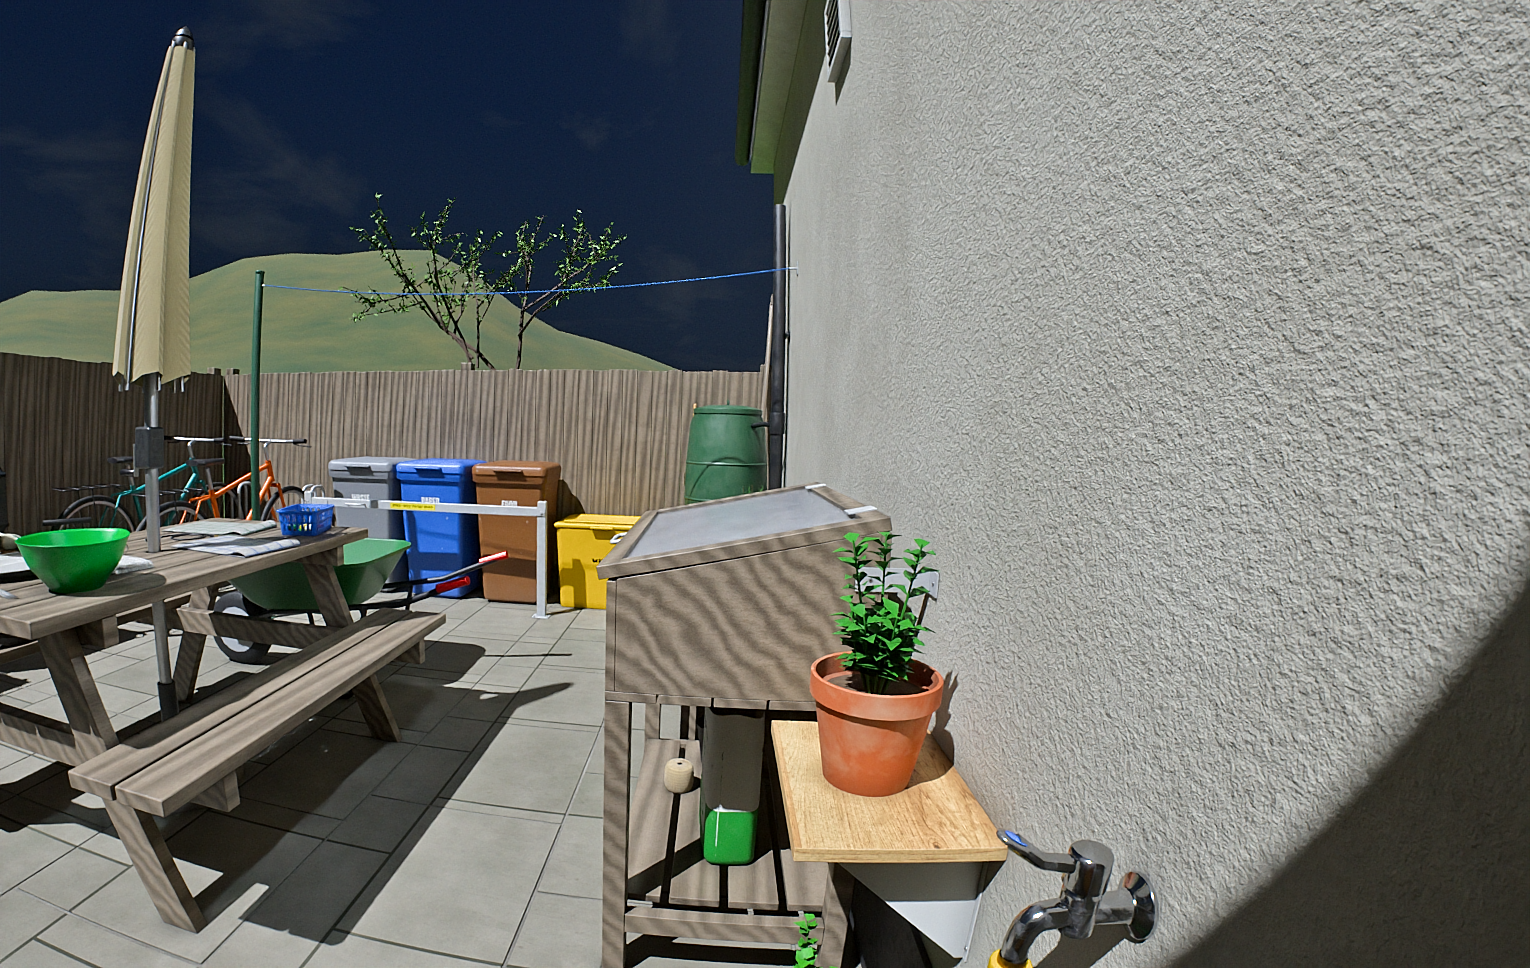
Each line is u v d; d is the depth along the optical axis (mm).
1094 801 509
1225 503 382
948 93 923
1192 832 375
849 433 1767
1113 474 530
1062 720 587
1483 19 165
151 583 1321
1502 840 162
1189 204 409
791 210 3196
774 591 1077
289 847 1485
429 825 1660
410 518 4061
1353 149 256
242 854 1425
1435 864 191
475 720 2368
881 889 734
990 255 808
